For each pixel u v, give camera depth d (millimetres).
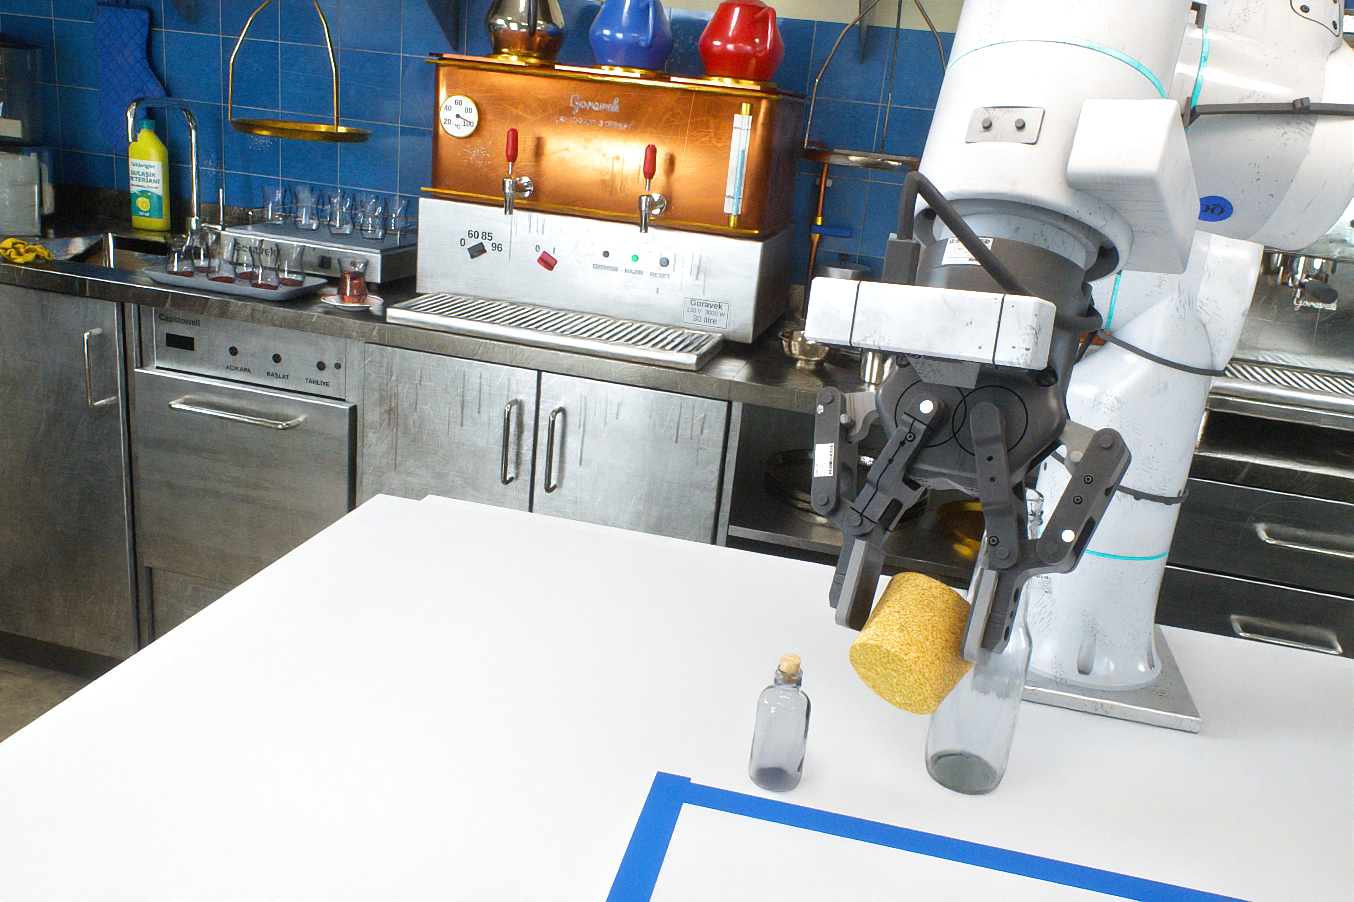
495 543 1206
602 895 696
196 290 2026
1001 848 783
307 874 687
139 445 2128
